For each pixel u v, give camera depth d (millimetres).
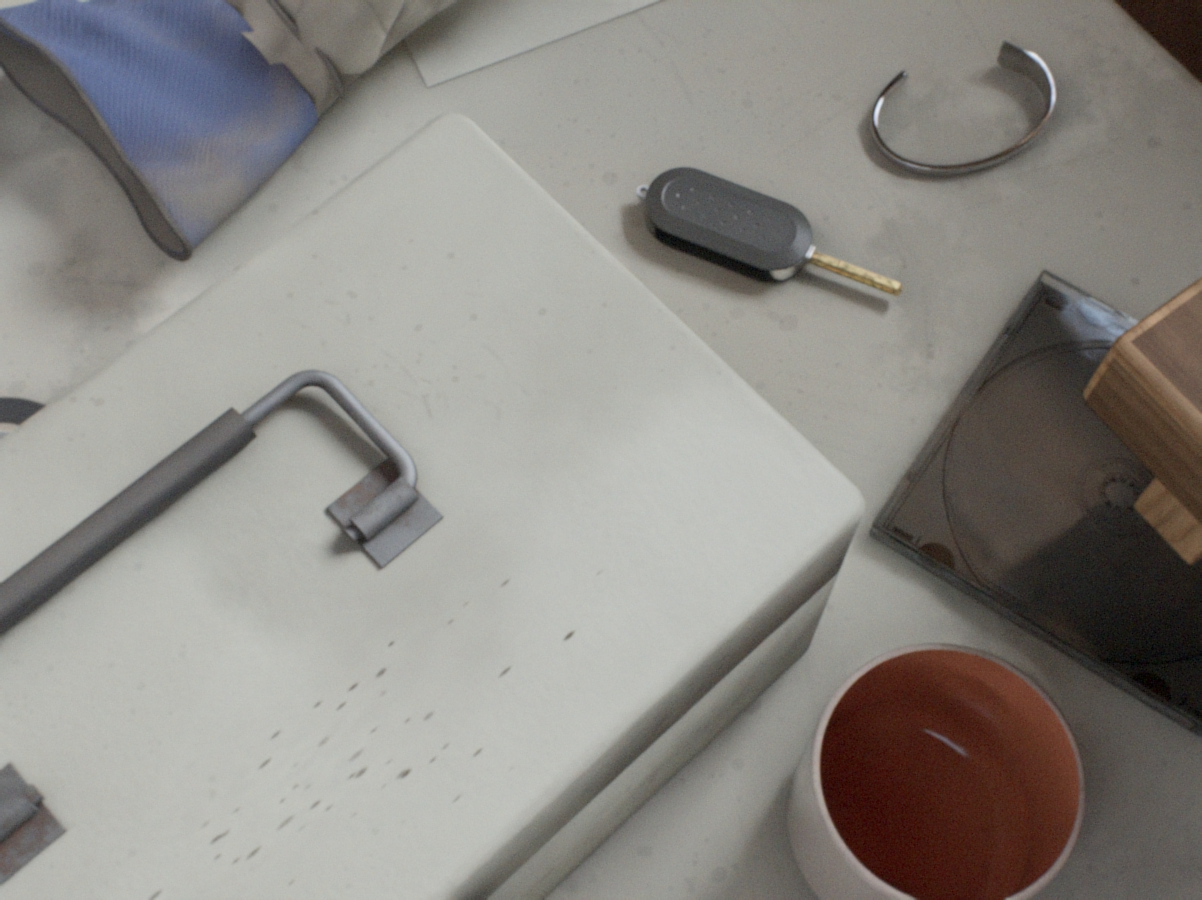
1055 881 572
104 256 658
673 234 650
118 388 486
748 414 485
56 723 450
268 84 653
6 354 641
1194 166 677
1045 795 545
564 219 509
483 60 693
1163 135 683
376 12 633
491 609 462
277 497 474
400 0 634
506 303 498
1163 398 466
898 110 686
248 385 487
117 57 651
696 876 571
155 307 650
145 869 436
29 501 473
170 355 490
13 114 681
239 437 471
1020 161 678
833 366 643
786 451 481
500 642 459
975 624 605
